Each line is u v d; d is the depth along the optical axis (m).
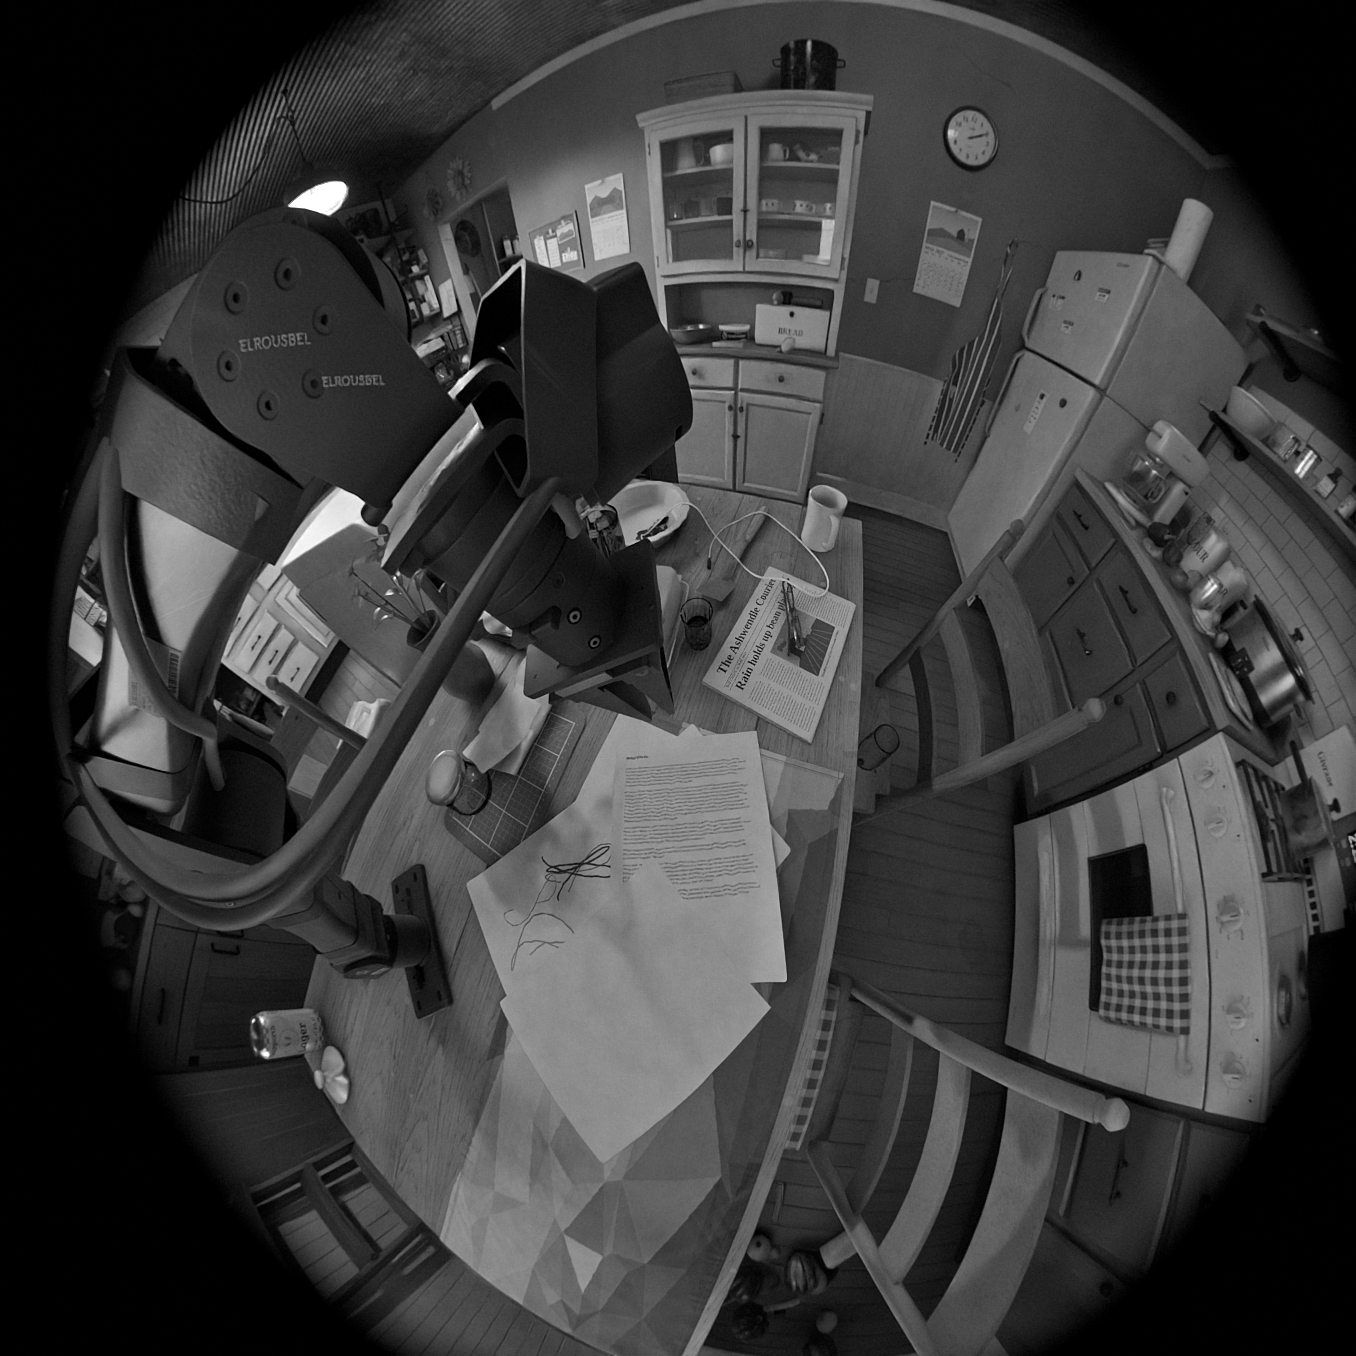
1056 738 0.269
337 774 0.406
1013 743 0.336
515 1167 0.146
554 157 0.755
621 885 0.332
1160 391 0.369
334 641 1.371
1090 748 0.659
